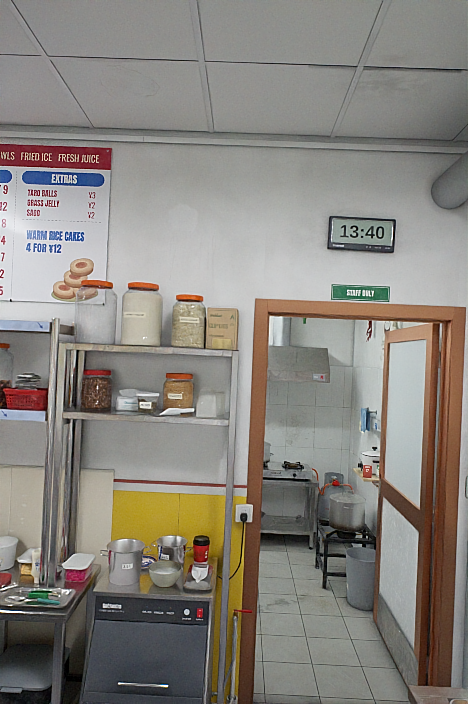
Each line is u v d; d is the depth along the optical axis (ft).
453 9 5.415
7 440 8.658
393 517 10.874
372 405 15.017
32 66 6.867
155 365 8.627
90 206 8.644
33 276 8.650
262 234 8.617
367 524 15.003
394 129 8.229
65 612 6.922
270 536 17.340
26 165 8.670
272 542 16.778
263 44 6.159
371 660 10.335
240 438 8.590
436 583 8.690
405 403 10.457
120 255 8.655
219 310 7.983
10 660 7.701
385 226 8.487
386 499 11.319
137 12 5.682
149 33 6.044
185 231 8.640
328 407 18.021
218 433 8.598
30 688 7.183
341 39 6.000
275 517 17.658
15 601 7.116
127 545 7.775
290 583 13.747
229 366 8.605
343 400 18.027
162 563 7.663
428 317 8.529
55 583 7.608
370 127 8.195
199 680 6.760
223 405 8.601
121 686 6.725
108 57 6.572
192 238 8.637
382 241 8.485
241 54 6.381
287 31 5.897
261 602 12.599
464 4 5.334
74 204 8.649
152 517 8.581
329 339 18.069
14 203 8.667
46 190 8.660
